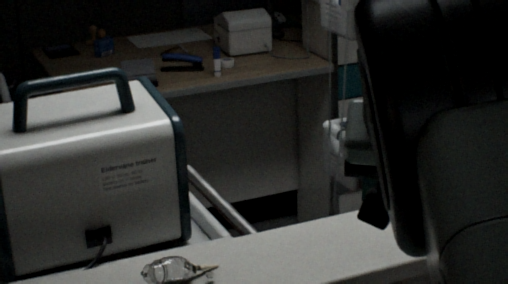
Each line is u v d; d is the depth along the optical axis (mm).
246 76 3027
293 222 3706
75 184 1317
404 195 300
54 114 1367
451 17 302
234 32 3237
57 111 1376
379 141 313
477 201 262
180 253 1259
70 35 4912
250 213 3805
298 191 3622
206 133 3382
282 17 3721
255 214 3794
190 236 1427
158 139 1356
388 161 299
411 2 312
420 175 284
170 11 5095
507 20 296
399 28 303
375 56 301
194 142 3374
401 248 329
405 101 293
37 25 4823
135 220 1378
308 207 3557
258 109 3437
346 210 3366
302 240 1282
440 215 267
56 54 3415
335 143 1754
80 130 1329
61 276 1207
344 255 1234
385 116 295
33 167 1281
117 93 1373
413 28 302
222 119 3391
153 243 1409
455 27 299
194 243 1447
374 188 696
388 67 297
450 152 277
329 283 1170
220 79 3006
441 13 305
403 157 294
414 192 298
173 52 3370
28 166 1277
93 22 4940
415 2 311
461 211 261
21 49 4832
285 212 3800
